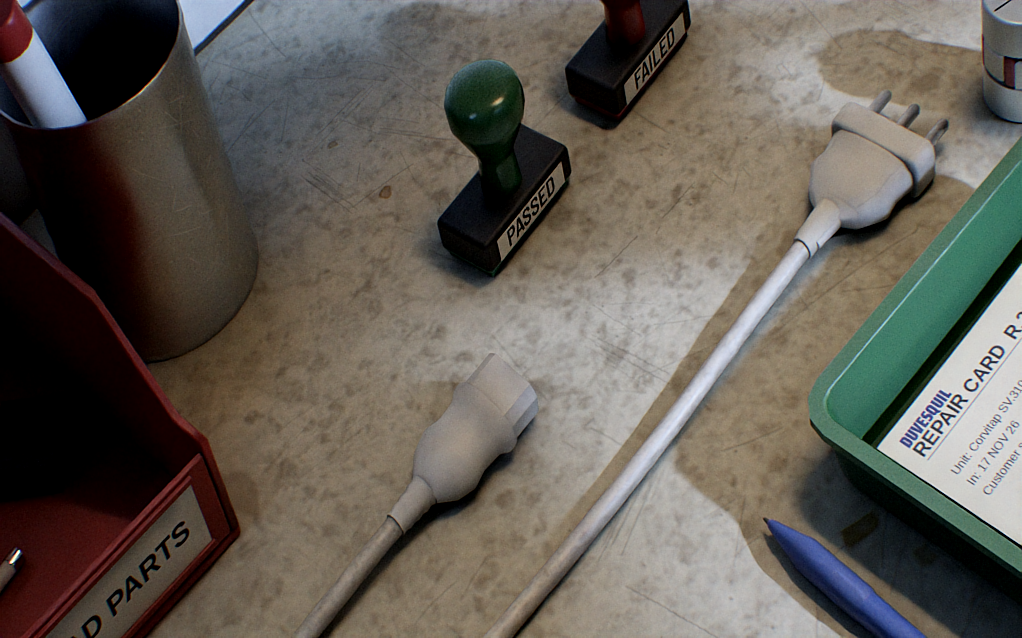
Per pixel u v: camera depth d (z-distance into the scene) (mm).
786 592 667
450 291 775
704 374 716
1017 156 717
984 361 692
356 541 714
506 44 851
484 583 693
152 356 782
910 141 751
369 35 872
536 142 789
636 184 789
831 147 760
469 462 707
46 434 749
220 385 770
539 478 715
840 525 678
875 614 645
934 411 683
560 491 709
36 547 736
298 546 718
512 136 755
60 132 714
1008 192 714
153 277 759
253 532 726
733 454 704
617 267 766
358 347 768
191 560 711
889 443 679
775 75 809
